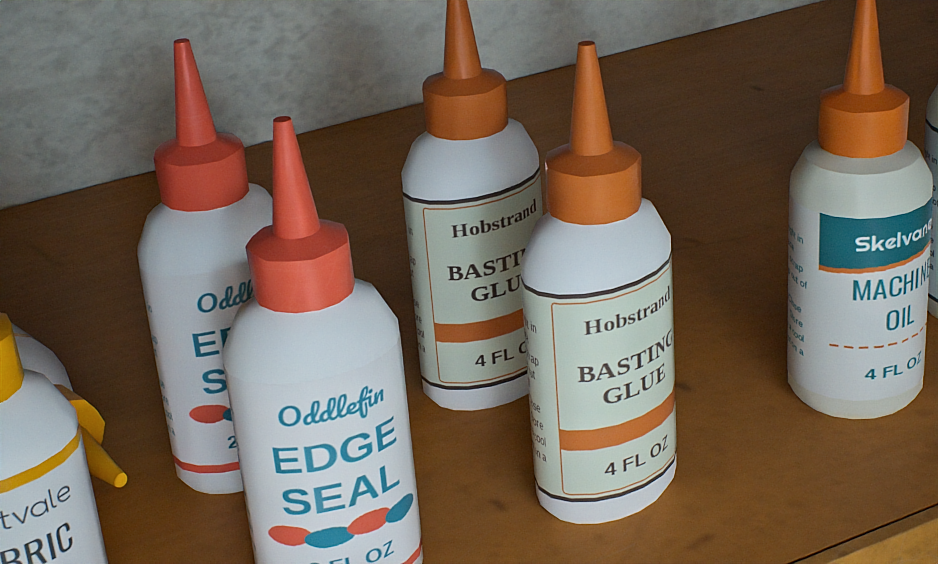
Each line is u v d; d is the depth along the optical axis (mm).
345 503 439
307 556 445
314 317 421
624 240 453
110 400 574
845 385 519
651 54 839
